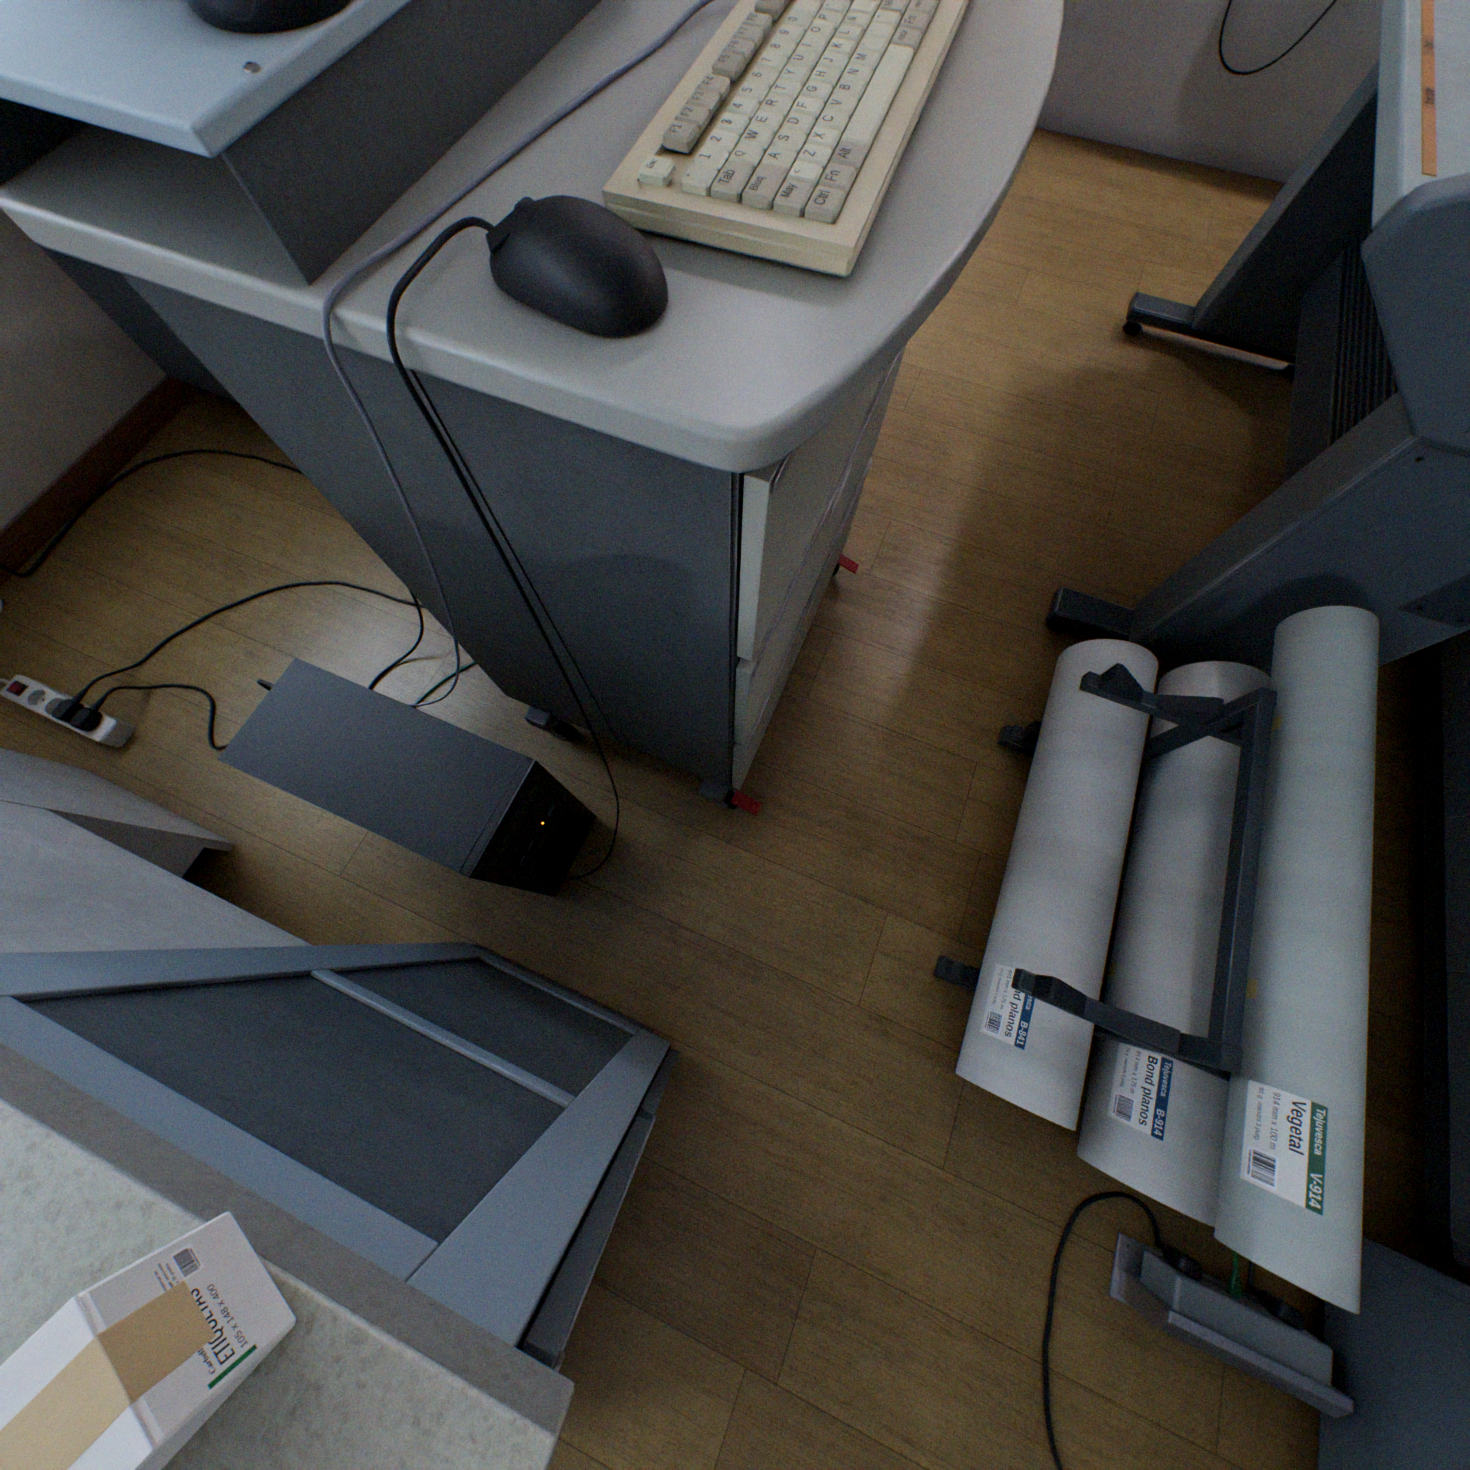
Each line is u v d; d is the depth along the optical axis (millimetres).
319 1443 210
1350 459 793
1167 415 1534
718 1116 973
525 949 1066
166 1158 256
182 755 1198
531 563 543
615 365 291
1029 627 1306
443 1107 429
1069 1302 887
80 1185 237
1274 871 746
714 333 299
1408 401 656
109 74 257
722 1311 883
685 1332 874
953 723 1224
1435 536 791
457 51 339
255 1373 217
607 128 366
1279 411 1539
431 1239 286
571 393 292
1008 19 414
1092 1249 910
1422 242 548
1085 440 1503
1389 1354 763
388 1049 482
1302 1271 573
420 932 1076
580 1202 375
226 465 1473
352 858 1124
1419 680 1259
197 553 1377
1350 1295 563
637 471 364
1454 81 627
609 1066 680
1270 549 902
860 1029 1019
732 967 1055
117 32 270
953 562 1368
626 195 311
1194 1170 753
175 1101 301
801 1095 984
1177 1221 922
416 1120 396
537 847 902
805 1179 942
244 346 415
